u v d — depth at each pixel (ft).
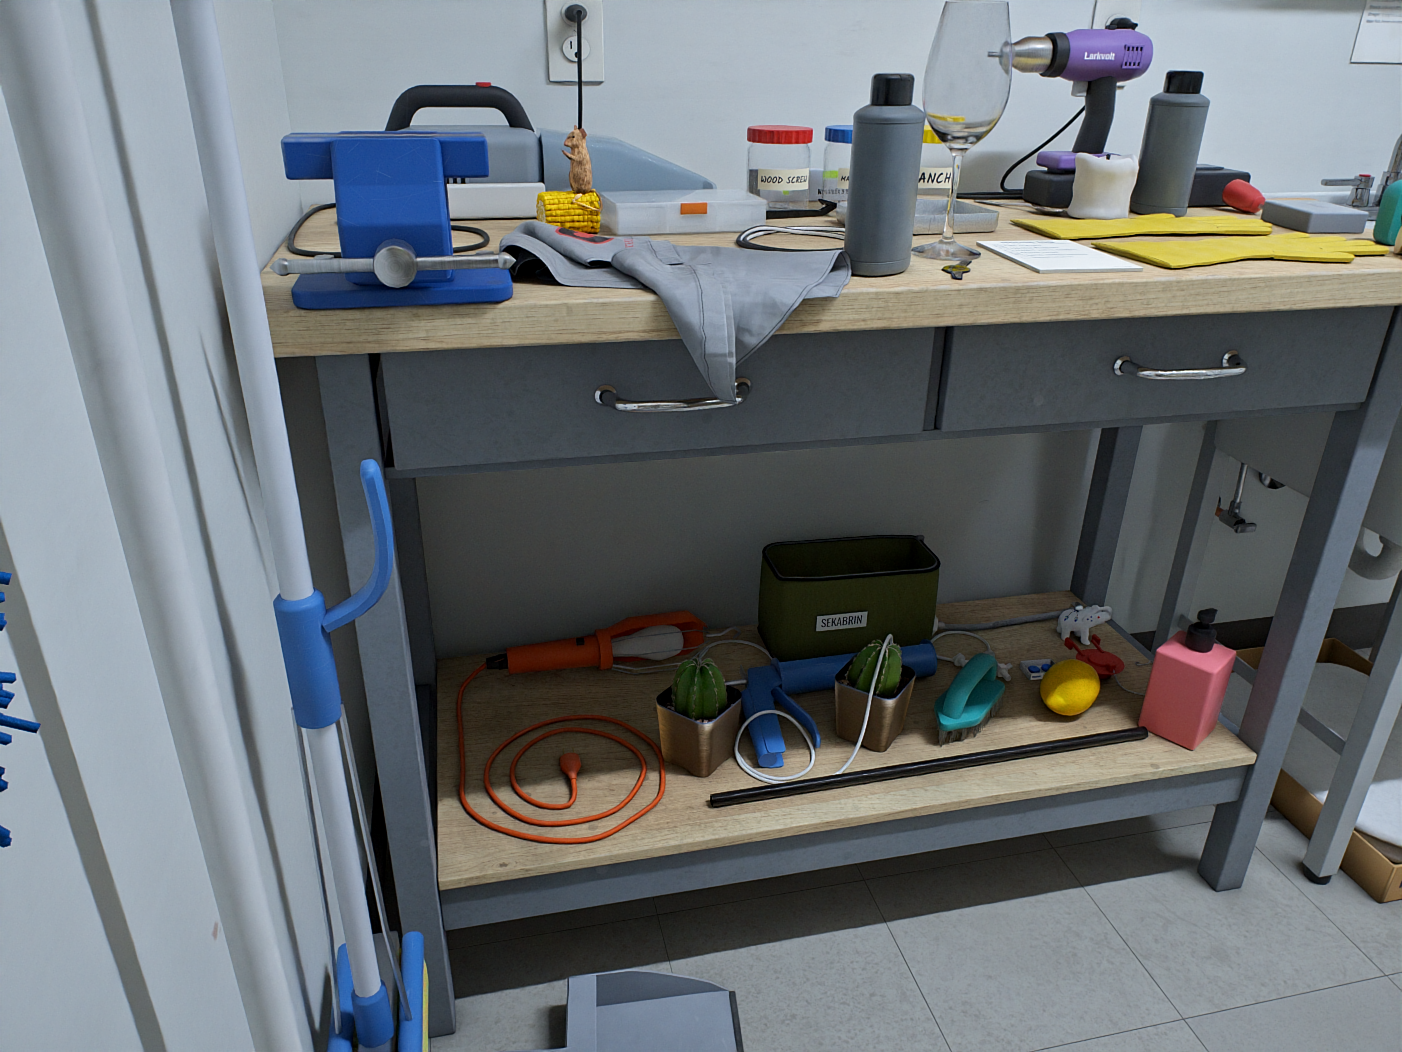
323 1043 3.091
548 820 3.990
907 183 2.939
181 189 2.313
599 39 4.149
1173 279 3.104
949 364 3.266
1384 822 4.954
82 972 1.423
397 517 4.513
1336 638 6.674
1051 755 4.405
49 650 1.407
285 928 2.712
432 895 3.712
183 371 2.199
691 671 4.185
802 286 2.842
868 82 4.482
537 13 4.072
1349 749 4.564
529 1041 4.015
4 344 1.351
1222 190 4.447
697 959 4.387
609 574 5.240
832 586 4.822
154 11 2.218
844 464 5.279
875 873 4.858
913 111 2.872
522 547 5.062
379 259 2.297
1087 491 5.711
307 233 3.547
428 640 4.810
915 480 5.420
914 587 4.923
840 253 2.999
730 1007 4.166
